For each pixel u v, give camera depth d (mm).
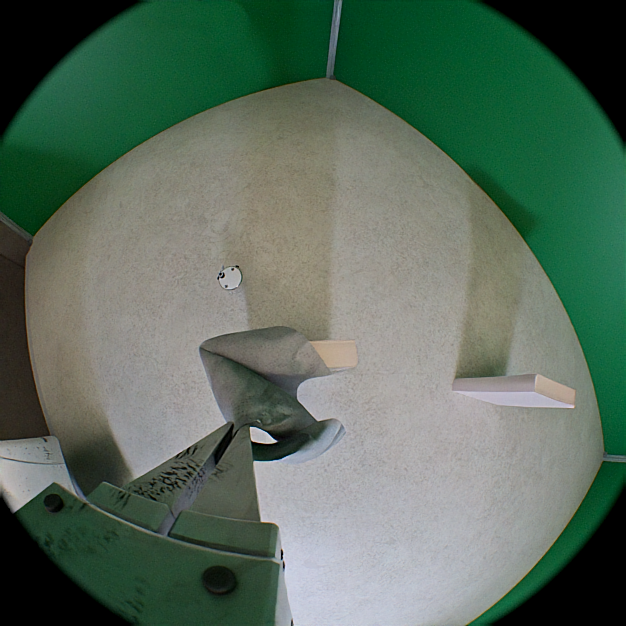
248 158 494
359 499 325
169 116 502
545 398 203
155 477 60
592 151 169
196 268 414
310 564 283
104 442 316
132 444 323
